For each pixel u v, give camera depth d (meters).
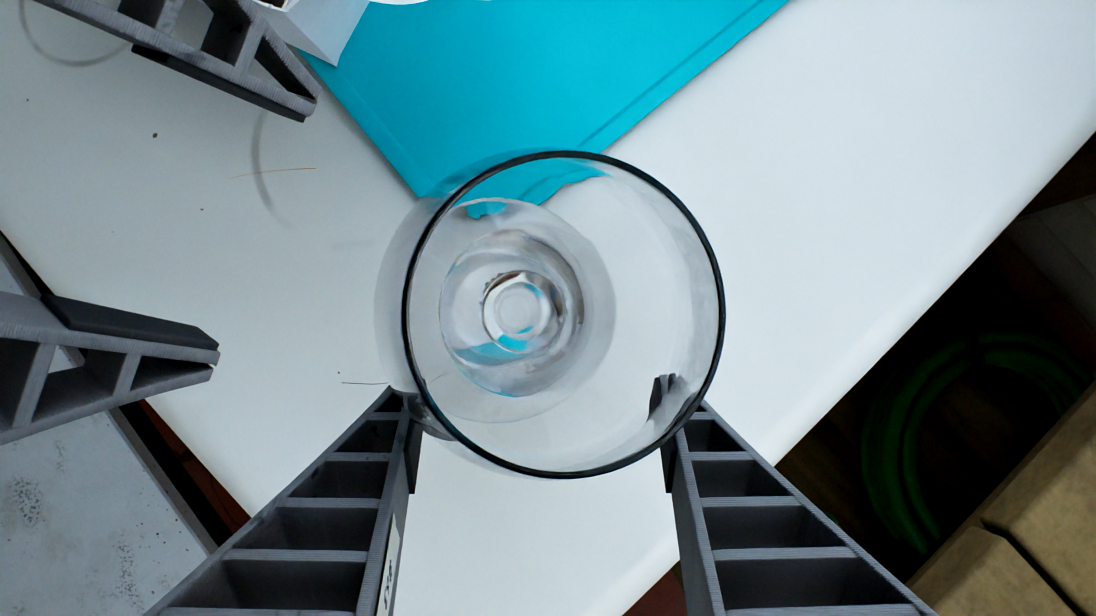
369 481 0.137
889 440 0.787
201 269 0.264
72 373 0.101
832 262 0.265
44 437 0.436
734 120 0.268
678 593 1.089
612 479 0.260
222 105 0.268
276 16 0.185
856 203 0.266
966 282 0.879
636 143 0.267
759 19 0.268
